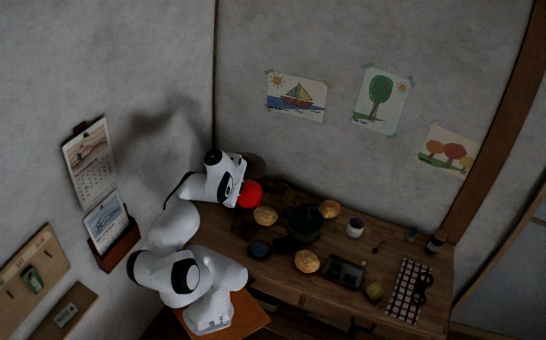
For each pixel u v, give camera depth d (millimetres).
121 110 1253
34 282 954
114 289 1541
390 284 1589
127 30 1115
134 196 1519
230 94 1881
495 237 1687
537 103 1220
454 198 1676
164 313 2168
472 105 1379
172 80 1510
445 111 1454
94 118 1123
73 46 908
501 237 1669
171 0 1273
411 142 1614
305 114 1768
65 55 891
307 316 2054
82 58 966
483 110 1366
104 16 980
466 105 1392
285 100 1767
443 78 1375
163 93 1481
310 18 1469
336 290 1544
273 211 1800
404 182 1754
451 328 2201
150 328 2016
